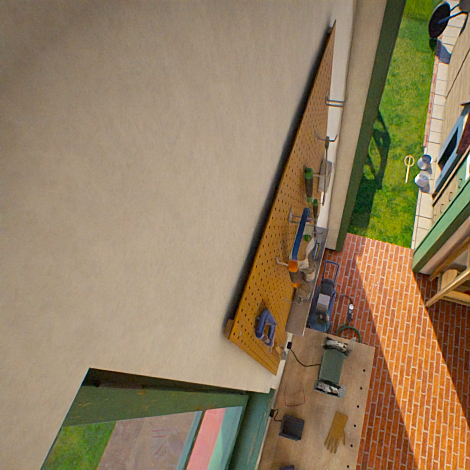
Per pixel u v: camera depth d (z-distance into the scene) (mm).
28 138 114
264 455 1272
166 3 167
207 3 204
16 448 138
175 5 175
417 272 2566
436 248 2164
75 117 130
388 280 2543
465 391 2235
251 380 672
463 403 2205
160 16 165
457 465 2065
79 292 154
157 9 162
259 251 433
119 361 198
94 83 136
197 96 217
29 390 138
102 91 140
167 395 409
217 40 226
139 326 211
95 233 155
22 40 105
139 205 183
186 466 564
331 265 2588
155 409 384
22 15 103
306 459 1268
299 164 581
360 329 2393
